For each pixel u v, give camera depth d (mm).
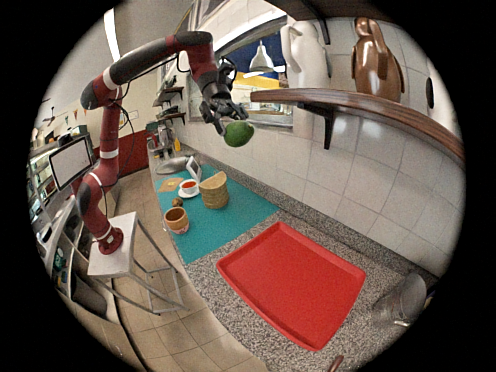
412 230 184
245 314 241
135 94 2497
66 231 397
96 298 310
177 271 1079
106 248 392
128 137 2876
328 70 189
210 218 577
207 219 571
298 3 119
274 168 614
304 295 251
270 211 609
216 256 413
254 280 309
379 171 273
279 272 326
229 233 504
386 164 249
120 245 453
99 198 359
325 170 425
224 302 272
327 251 347
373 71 104
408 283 101
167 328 524
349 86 254
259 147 641
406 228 207
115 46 567
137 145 3160
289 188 582
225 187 633
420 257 131
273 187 659
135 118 2797
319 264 328
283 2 129
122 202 2055
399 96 98
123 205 1975
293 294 260
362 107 118
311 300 234
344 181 379
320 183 456
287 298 252
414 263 147
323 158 417
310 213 505
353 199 366
